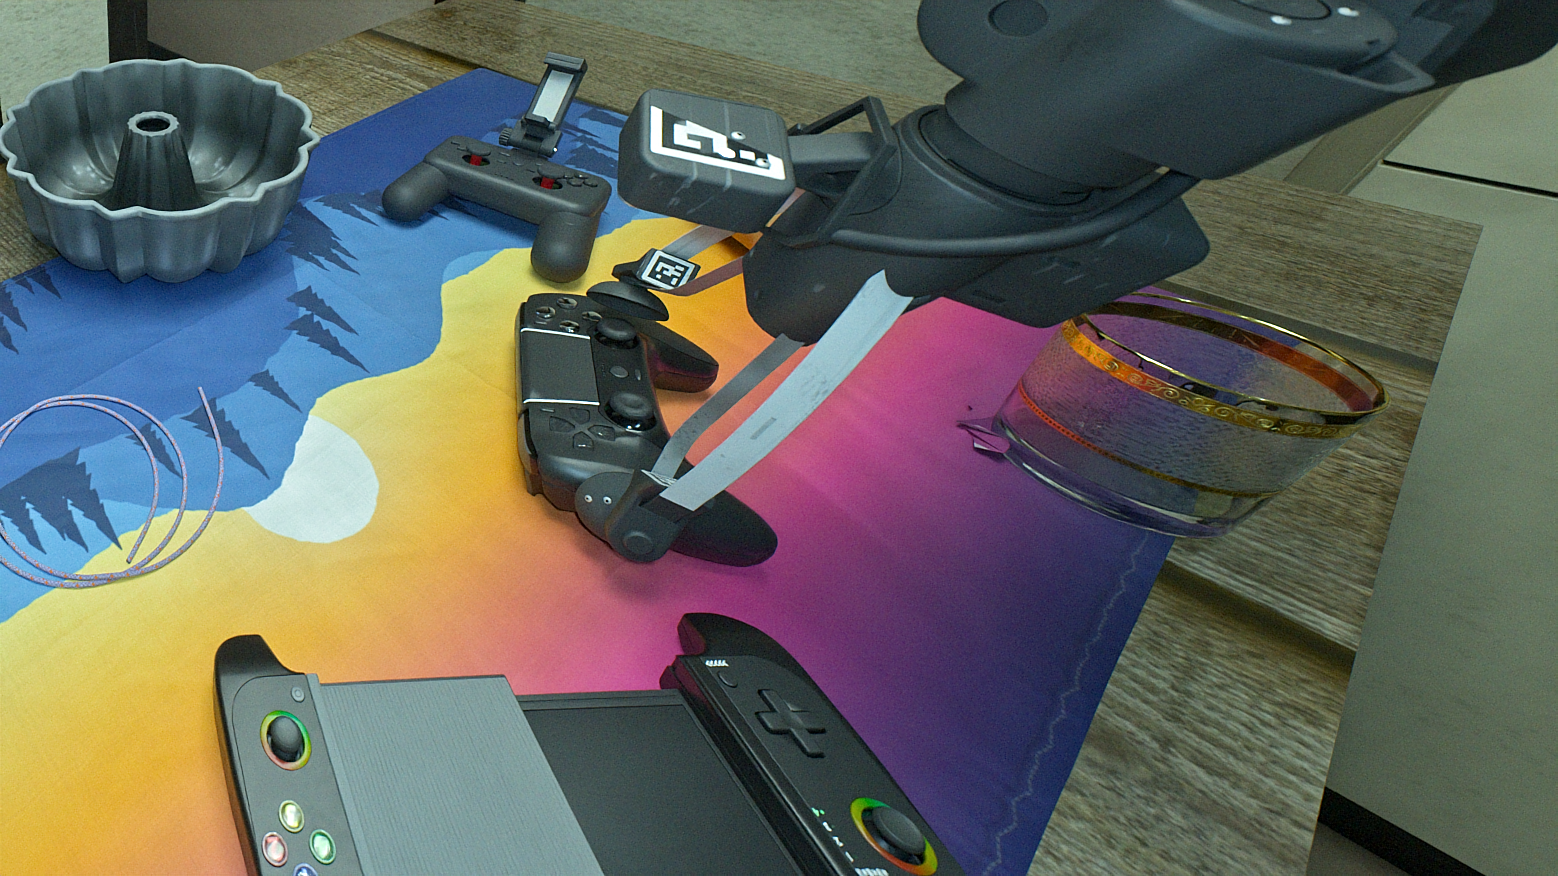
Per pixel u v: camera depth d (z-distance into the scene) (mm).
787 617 373
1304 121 213
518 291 573
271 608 386
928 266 273
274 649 370
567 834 297
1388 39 208
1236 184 641
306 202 688
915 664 356
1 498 447
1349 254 569
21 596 398
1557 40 226
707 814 304
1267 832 310
